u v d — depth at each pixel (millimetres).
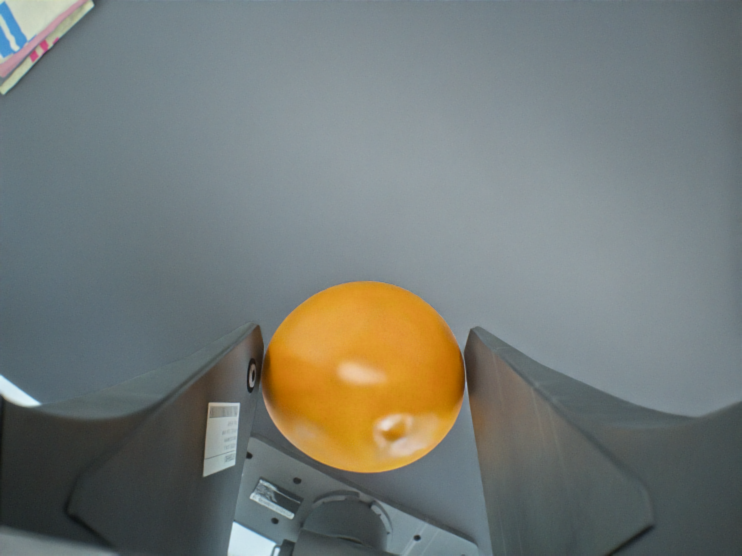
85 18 385
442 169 384
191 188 394
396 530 401
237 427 119
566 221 383
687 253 380
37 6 369
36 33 370
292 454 404
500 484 110
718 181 374
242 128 388
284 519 404
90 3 381
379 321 128
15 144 398
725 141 370
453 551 400
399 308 132
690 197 376
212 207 394
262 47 382
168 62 386
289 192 391
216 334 403
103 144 394
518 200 383
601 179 379
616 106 373
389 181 387
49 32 376
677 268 382
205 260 398
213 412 101
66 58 389
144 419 73
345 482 402
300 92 384
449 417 132
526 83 375
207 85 386
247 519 406
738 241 377
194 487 91
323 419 124
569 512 73
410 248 390
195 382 91
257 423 408
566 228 384
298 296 397
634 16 365
